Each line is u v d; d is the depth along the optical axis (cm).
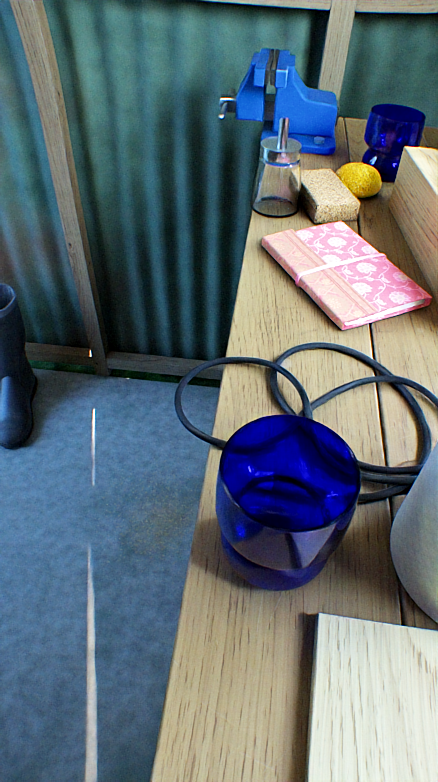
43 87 104.0
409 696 29.2
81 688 105.8
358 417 45.5
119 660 110.2
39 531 130.1
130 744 99.4
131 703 104.4
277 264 61.8
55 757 97.5
